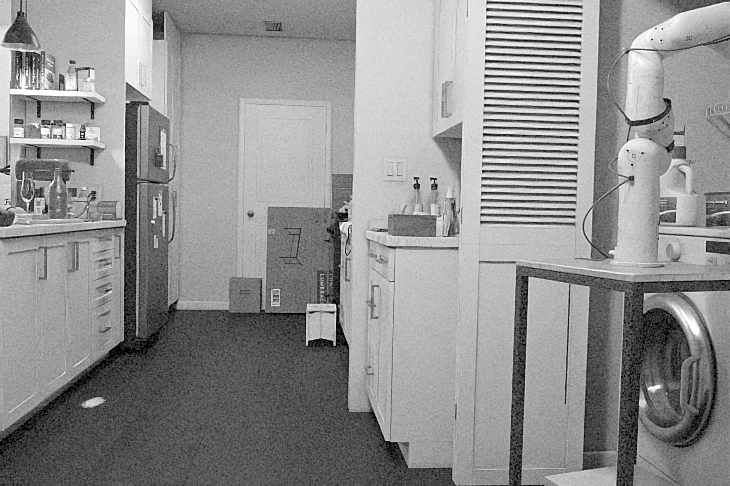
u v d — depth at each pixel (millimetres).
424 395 2702
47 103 4468
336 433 3115
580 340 2511
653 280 1452
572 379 2516
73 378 3857
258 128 6772
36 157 4478
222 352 4807
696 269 1619
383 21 3376
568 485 1752
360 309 3434
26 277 2927
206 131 6726
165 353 4730
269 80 6761
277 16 6036
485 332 2493
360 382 3452
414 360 2692
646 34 1702
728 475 1877
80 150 4503
